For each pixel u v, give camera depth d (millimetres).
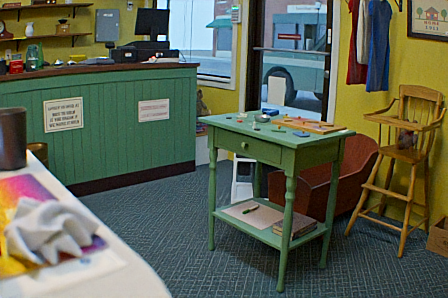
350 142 2781
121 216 2554
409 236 2351
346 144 2811
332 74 2841
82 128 2731
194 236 2341
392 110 2522
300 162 1631
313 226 1914
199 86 4112
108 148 2905
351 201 2548
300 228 1837
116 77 2812
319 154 1723
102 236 499
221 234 2380
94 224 486
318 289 1826
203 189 3103
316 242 2302
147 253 2116
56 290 375
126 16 4675
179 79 3194
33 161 804
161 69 3052
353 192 2519
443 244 2070
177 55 3328
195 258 2094
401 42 2370
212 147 1998
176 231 2393
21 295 355
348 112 2805
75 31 4281
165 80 3108
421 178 2420
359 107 2726
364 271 1972
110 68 2747
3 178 680
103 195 2886
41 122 2506
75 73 2588
